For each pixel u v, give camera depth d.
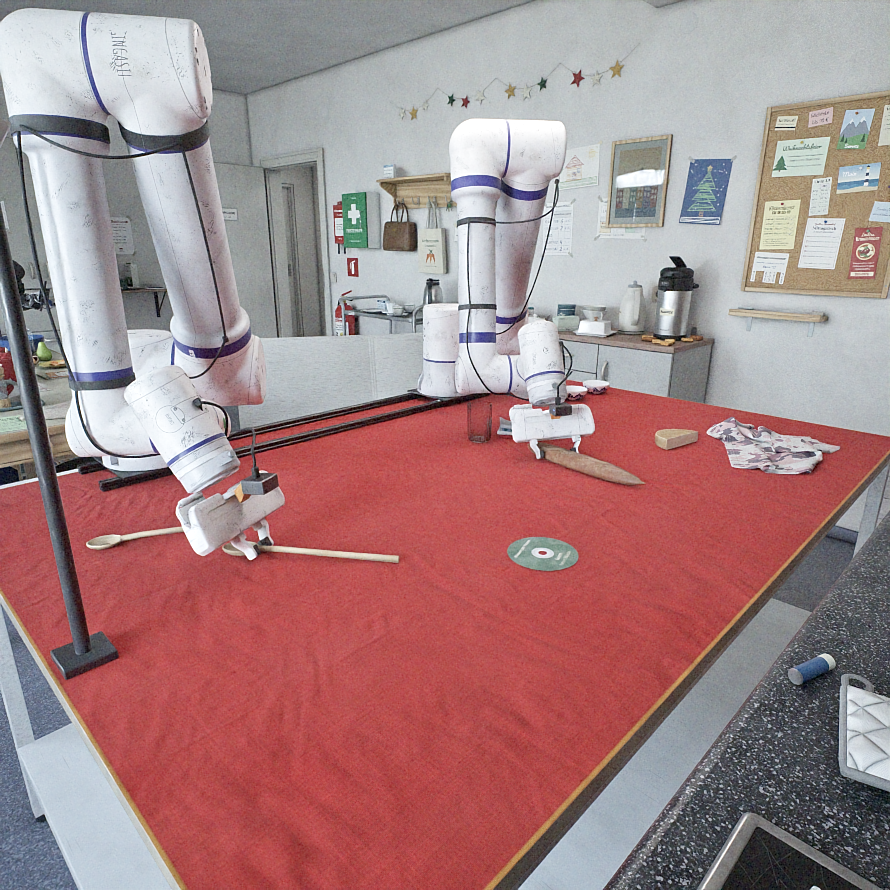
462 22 3.784
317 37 4.076
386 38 4.086
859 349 2.712
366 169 4.722
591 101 3.335
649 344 2.922
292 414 3.482
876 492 1.713
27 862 1.380
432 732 0.658
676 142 3.069
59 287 0.979
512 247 1.729
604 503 1.246
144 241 5.318
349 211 4.754
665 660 0.775
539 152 1.523
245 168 5.508
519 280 1.821
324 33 3.998
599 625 0.846
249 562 1.007
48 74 0.881
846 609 0.669
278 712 0.685
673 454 1.542
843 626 0.639
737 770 0.463
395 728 0.664
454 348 1.974
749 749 0.482
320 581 0.952
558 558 1.023
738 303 3.026
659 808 1.258
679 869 0.389
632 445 1.610
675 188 3.121
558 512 1.203
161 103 0.934
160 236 1.093
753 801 0.437
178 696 0.709
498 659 0.775
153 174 1.007
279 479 1.363
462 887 0.500
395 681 0.735
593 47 3.264
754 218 2.879
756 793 0.443
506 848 0.533
